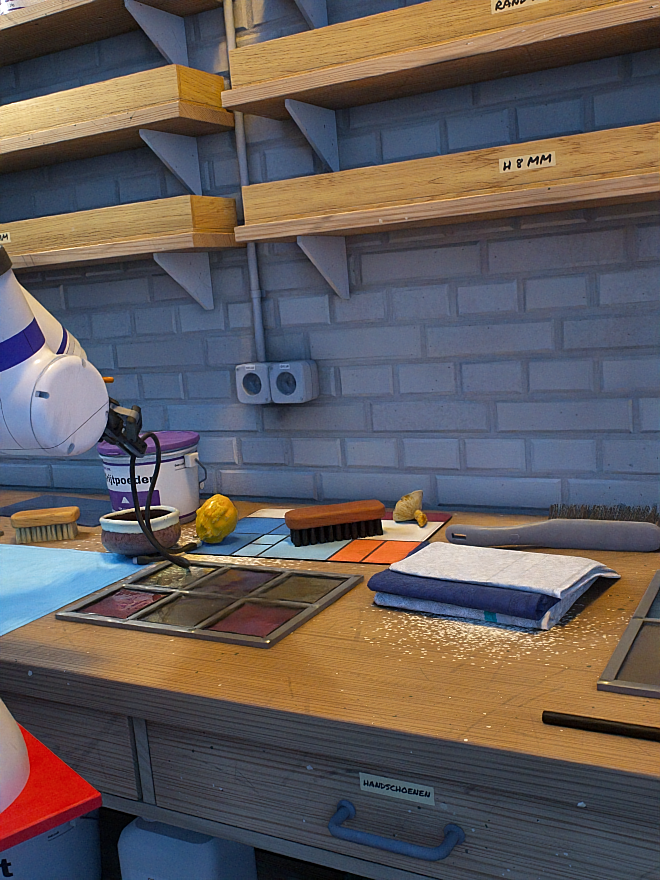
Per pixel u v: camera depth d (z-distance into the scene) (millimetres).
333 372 1563
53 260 1591
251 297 1586
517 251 1370
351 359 1542
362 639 973
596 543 1205
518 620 968
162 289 1702
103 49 1664
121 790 1014
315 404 1591
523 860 785
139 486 1497
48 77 1738
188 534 1470
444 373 1464
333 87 1295
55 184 1783
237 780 927
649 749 706
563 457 1396
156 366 1745
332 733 806
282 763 895
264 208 1388
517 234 1368
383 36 1248
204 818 965
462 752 746
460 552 1113
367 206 1307
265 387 1571
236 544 1378
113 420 1158
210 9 1536
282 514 1539
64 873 1528
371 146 1450
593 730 742
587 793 700
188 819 975
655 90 1239
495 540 1240
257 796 919
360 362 1535
